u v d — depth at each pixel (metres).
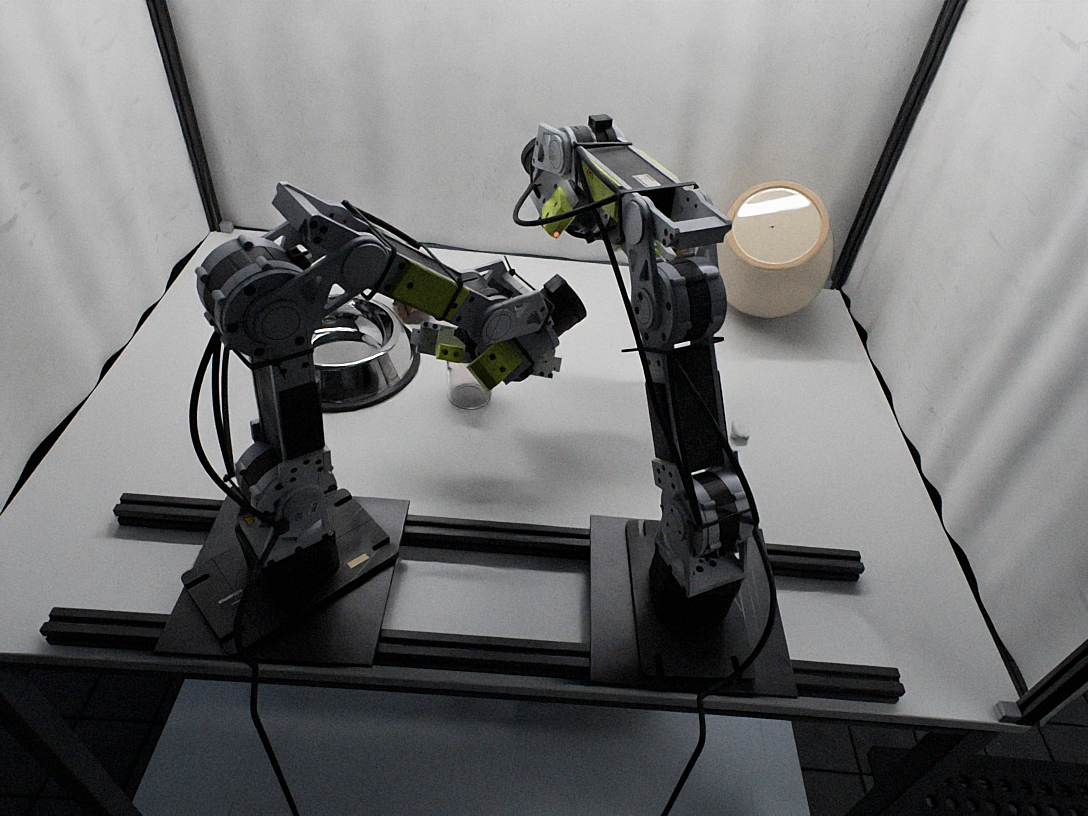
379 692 1.488
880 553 1.008
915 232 1.231
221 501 0.937
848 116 1.272
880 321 1.306
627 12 1.176
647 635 0.834
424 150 1.347
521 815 1.348
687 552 0.773
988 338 1.009
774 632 0.863
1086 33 0.873
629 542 0.926
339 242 0.607
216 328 0.656
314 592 0.837
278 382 0.654
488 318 0.759
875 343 1.315
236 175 1.385
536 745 1.439
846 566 0.949
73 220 1.028
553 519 1.000
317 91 1.271
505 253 1.588
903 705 0.851
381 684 0.832
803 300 1.284
